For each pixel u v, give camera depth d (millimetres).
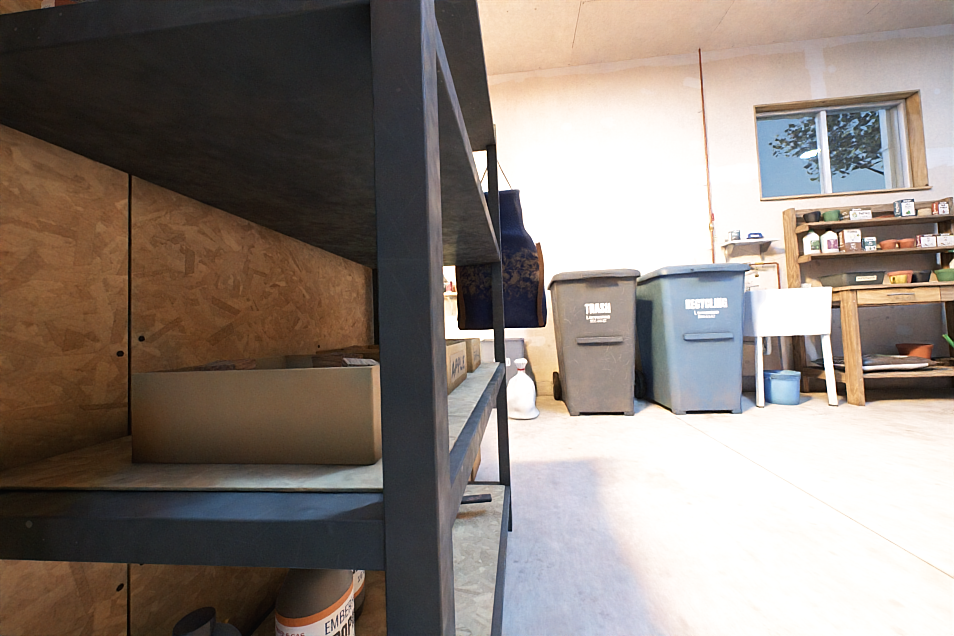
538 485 1351
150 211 466
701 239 2994
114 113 312
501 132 3204
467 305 1154
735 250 2963
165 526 217
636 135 3081
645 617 729
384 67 211
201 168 418
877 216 2862
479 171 3211
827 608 733
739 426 1983
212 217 561
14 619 328
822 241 2759
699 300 2237
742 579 824
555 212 3127
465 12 636
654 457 1582
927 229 2822
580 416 2336
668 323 2265
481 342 2658
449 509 225
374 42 212
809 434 1803
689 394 2254
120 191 432
